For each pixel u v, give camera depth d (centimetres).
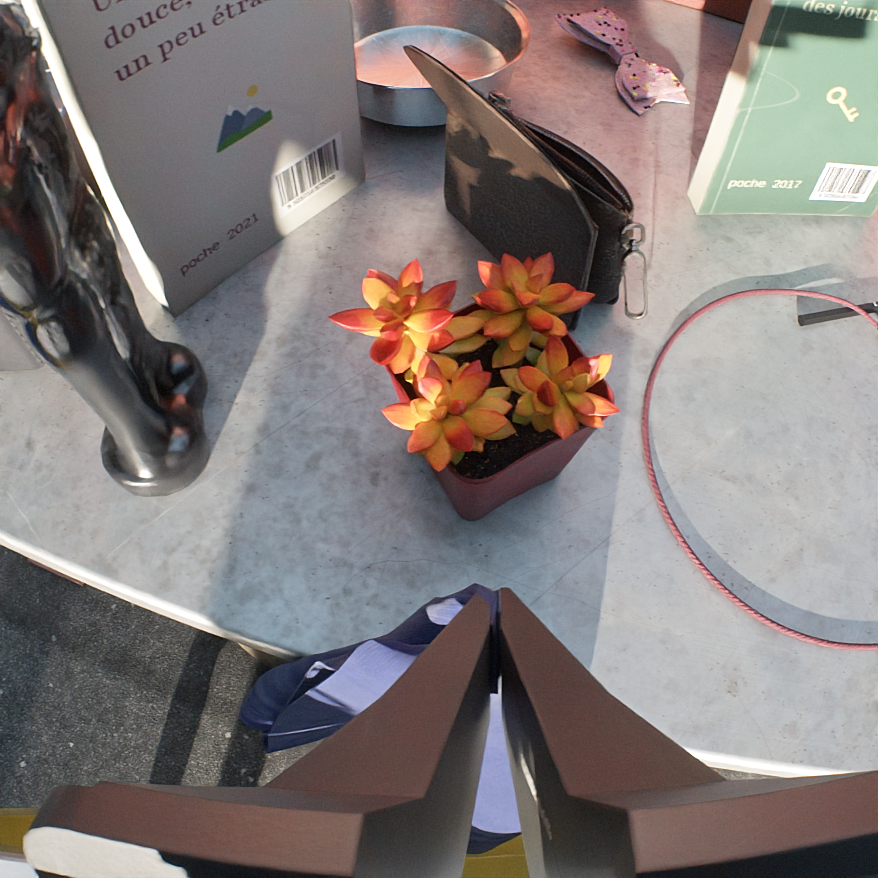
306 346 30.0
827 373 30.0
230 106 24.5
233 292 31.1
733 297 31.3
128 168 23.0
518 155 23.9
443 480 25.7
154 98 21.6
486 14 36.2
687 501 27.4
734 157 30.1
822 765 22.8
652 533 26.8
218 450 27.9
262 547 26.3
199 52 21.6
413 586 25.9
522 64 38.4
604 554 26.4
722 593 25.8
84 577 25.9
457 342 22.6
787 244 33.1
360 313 21.4
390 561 26.2
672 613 25.5
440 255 32.1
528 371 20.3
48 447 27.8
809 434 28.7
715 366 30.0
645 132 36.1
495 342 25.5
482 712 10.5
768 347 30.5
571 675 9.1
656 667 24.7
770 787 5.0
